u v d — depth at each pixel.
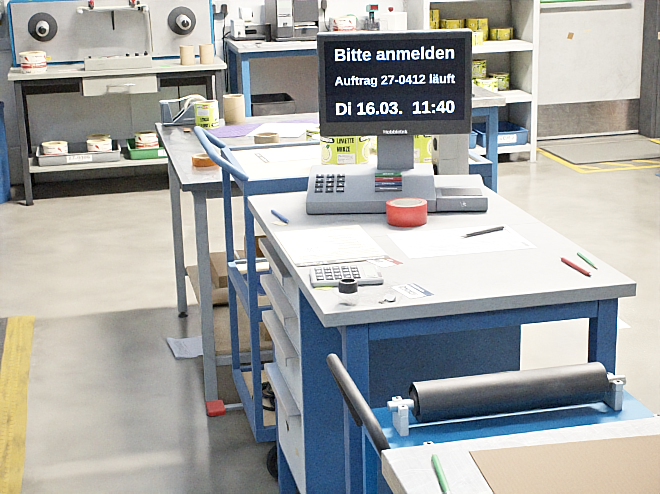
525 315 2.371
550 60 8.533
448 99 3.035
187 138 4.584
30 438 3.976
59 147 7.242
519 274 2.453
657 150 8.200
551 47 8.508
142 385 4.393
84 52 7.378
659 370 4.392
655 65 8.500
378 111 3.053
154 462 3.774
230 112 4.895
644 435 1.808
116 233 6.501
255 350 3.421
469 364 2.927
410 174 3.083
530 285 2.381
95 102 7.722
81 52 7.374
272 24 7.430
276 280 3.103
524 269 2.486
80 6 7.300
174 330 4.962
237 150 3.758
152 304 5.300
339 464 2.923
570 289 2.353
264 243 3.075
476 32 7.813
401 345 2.873
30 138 7.642
